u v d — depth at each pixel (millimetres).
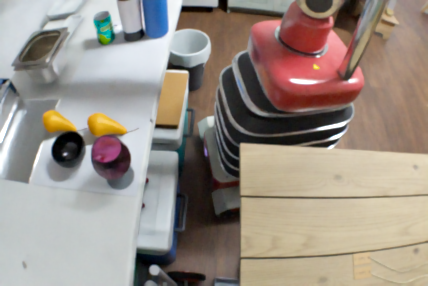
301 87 731
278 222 614
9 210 603
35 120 755
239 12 2316
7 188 635
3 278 505
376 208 632
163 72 881
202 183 1484
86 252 574
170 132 1151
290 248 583
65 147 688
